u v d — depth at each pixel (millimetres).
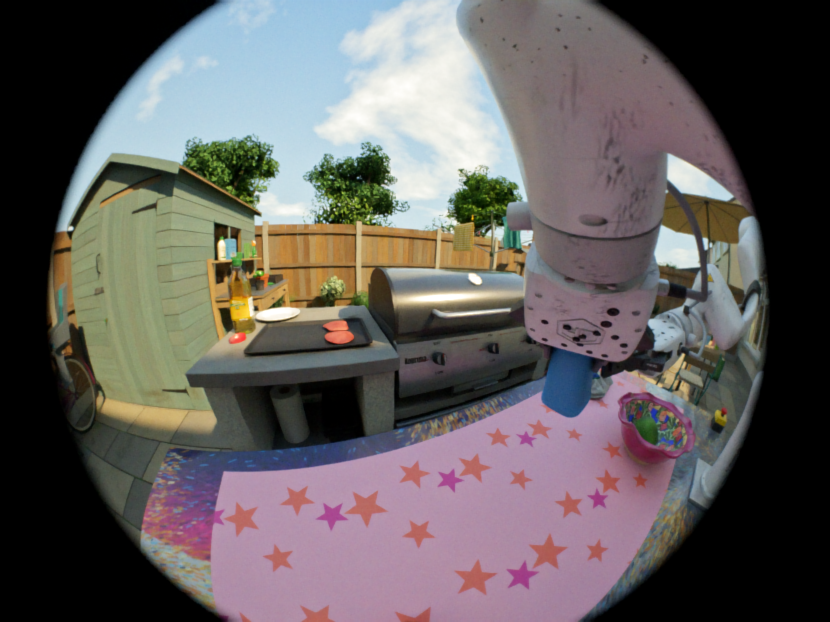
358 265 4020
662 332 162
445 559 180
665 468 176
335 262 3840
